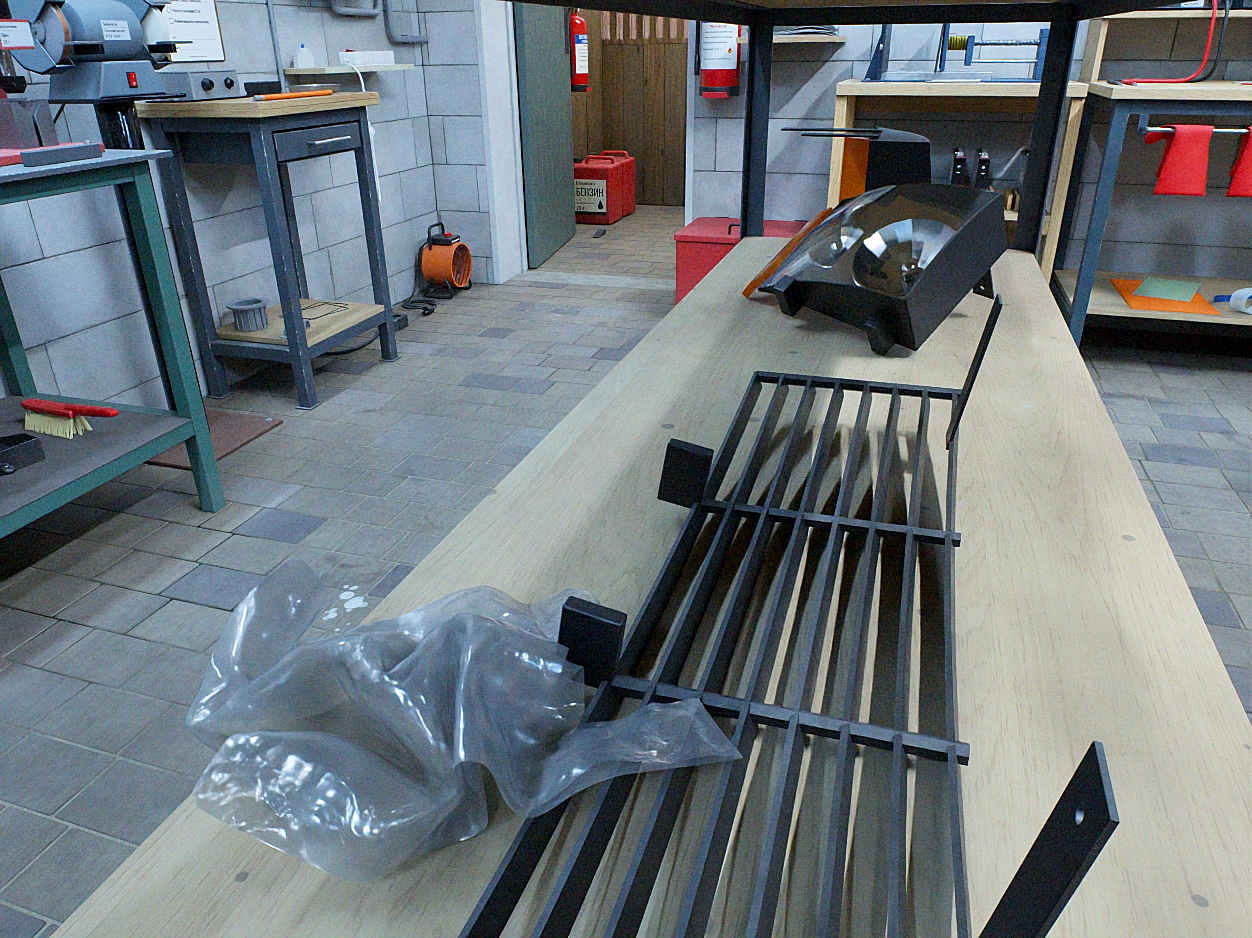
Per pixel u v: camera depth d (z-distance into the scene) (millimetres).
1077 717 491
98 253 2295
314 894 394
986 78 2746
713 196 3504
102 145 1711
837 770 431
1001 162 3131
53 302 2190
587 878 382
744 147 1659
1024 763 460
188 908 388
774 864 381
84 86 1946
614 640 482
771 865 377
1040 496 732
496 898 359
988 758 464
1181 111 2367
